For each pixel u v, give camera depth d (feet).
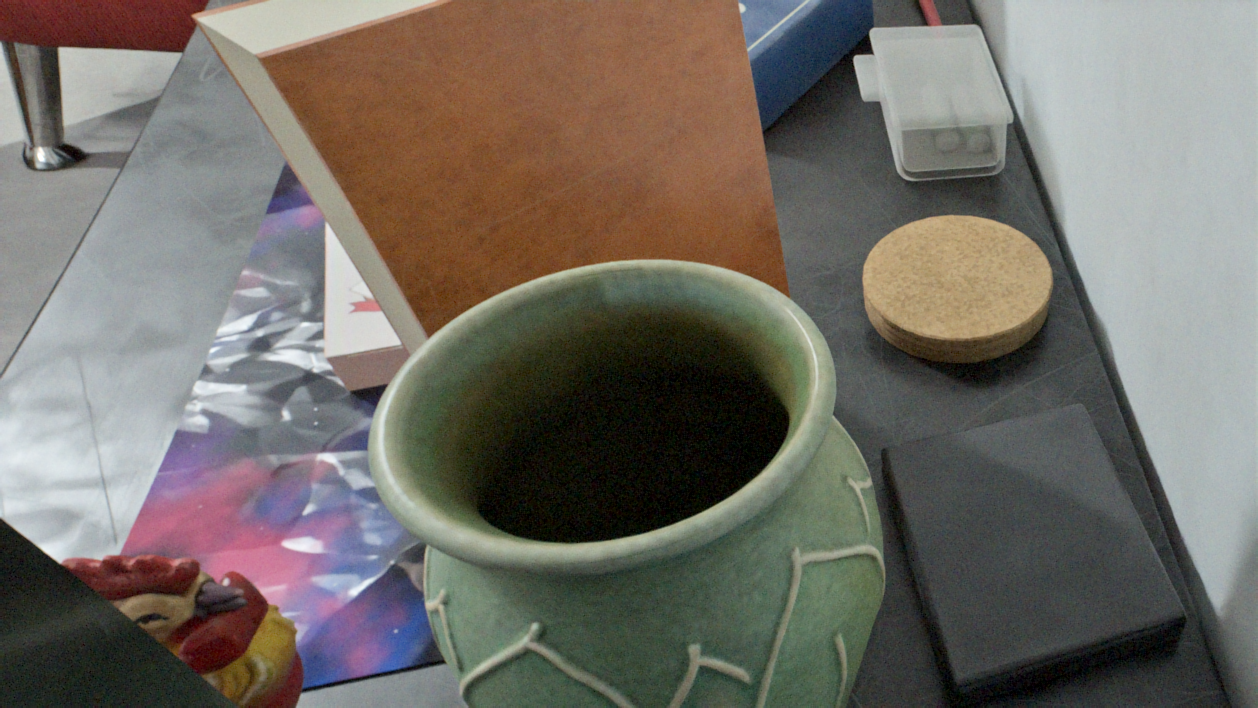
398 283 0.900
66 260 3.726
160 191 1.643
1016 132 2.147
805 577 0.770
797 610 0.769
